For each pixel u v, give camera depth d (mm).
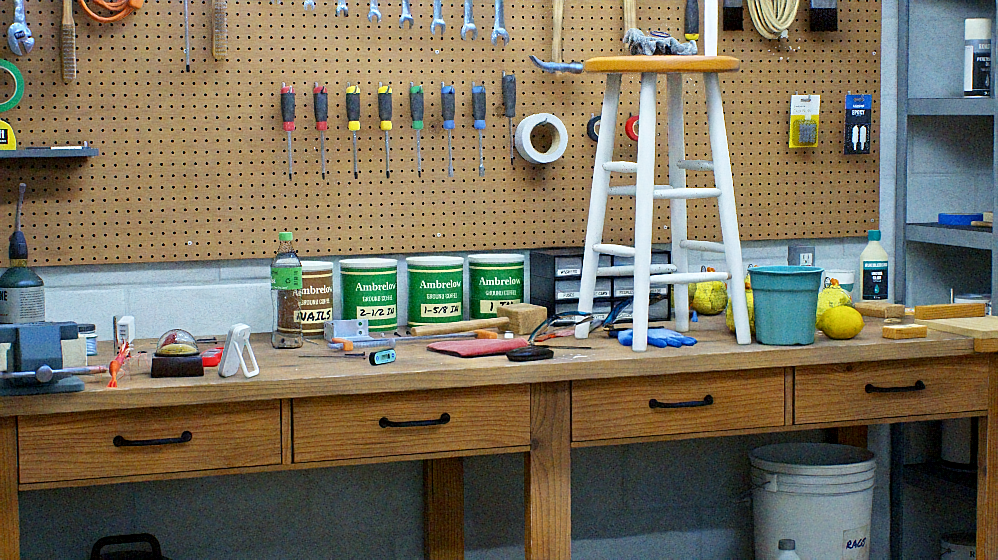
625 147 4655
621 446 4740
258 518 4417
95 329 4245
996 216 4555
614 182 4652
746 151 4776
